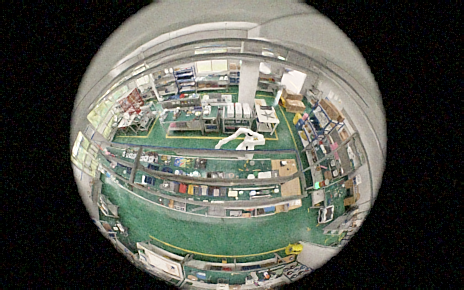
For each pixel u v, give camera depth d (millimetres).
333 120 1889
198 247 1560
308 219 1825
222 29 1419
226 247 1616
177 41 1560
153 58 3483
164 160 2248
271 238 1698
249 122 3319
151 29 298
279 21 324
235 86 5702
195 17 393
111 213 1275
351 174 1977
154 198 1680
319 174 2087
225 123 3288
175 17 265
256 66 2266
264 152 1217
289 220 1960
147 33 342
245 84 2805
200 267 802
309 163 2761
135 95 3298
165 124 4022
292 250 1069
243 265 1068
